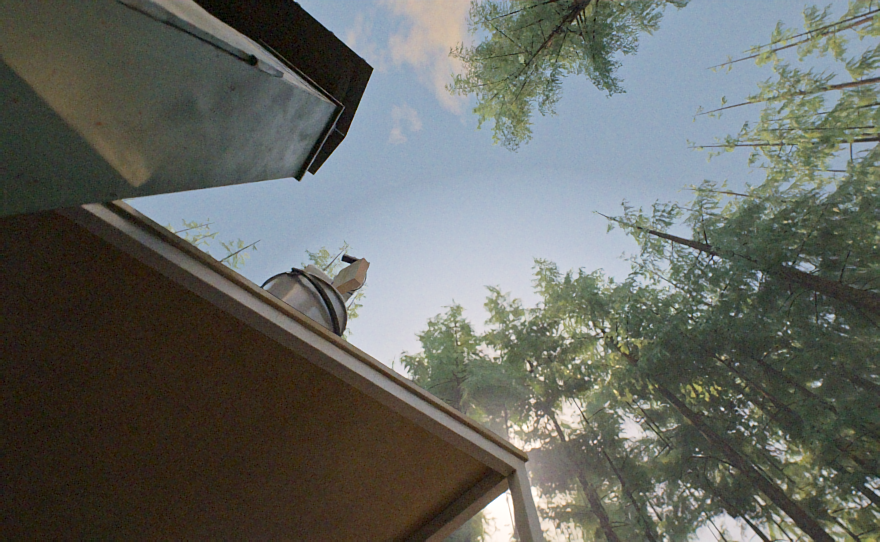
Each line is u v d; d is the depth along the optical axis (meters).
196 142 0.408
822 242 11.082
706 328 13.670
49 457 0.737
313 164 1.820
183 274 0.524
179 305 0.587
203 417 0.687
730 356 14.270
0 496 0.790
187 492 0.778
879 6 14.719
